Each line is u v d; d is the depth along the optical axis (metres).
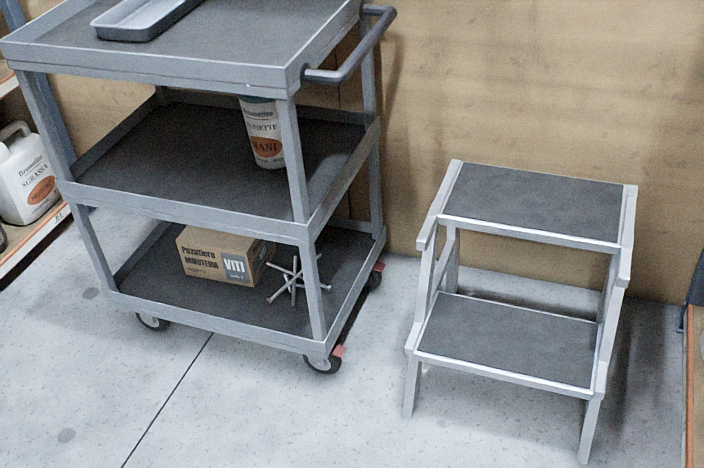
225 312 1.679
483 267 1.947
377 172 1.704
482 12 1.482
